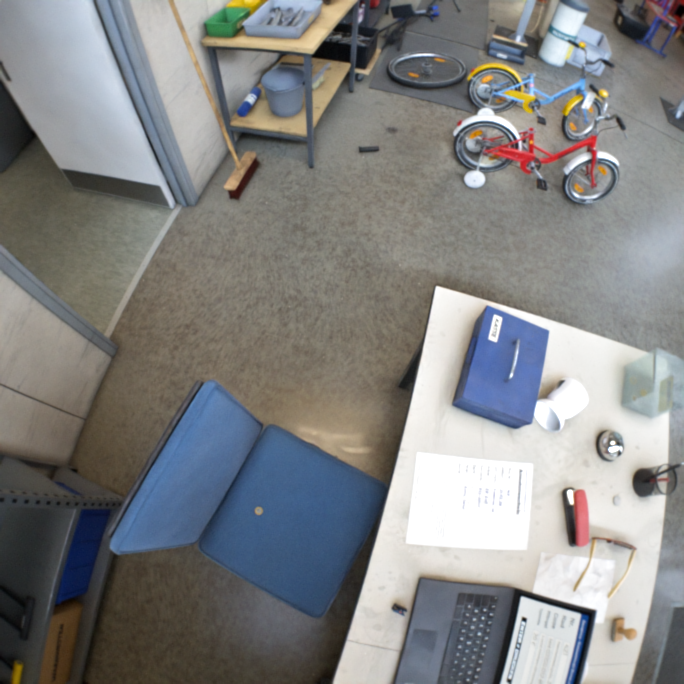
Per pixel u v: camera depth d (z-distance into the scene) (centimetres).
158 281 186.3
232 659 120.4
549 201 222.6
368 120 242.9
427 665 65.0
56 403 133.8
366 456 158.0
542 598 64.0
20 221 201.0
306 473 110.3
